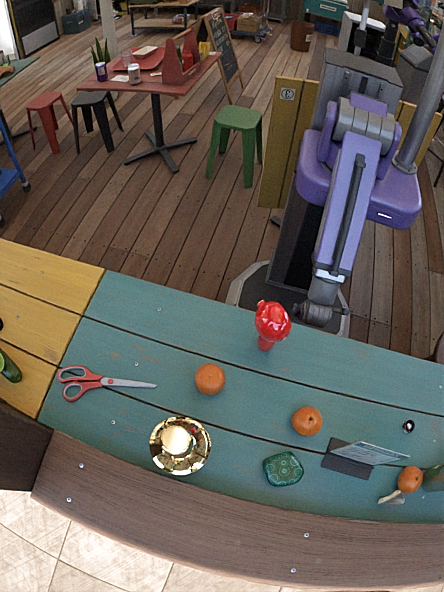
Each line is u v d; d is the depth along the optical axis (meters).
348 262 0.787
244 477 0.599
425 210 2.269
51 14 3.785
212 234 2.086
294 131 1.238
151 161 2.423
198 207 2.192
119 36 4.066
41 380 0.682
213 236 2.078
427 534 0.466
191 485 0.549
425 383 0.682
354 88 0.753
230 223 2.129
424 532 0.469
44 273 0.815
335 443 0.624
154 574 1.177
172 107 2.818
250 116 1.991
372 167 0.699
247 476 0.600
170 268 1.965
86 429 0.637
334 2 3.723
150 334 0.742
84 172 2.381
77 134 2.345
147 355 0.719
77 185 2.312
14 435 0.458
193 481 0.595
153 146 2.516
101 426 0.642
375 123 0.653
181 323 0.756
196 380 0.652
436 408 0.651
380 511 0.547
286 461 0.584
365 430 0.638
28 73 3.574
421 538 0.463
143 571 1.182
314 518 0.512
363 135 0.678
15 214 2.191
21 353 0.710
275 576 0.456
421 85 2.706
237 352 0.725
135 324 0.753
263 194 1.565
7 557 1.123
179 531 0.503
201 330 0.748
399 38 3.303
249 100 2.899
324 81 0.768
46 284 0.800
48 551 1.183
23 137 2.692
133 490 0.539
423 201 2.318
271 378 0.698
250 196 2.248
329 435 0.637
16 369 0.660
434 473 0.531
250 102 2.880
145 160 2.430
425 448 0.607
